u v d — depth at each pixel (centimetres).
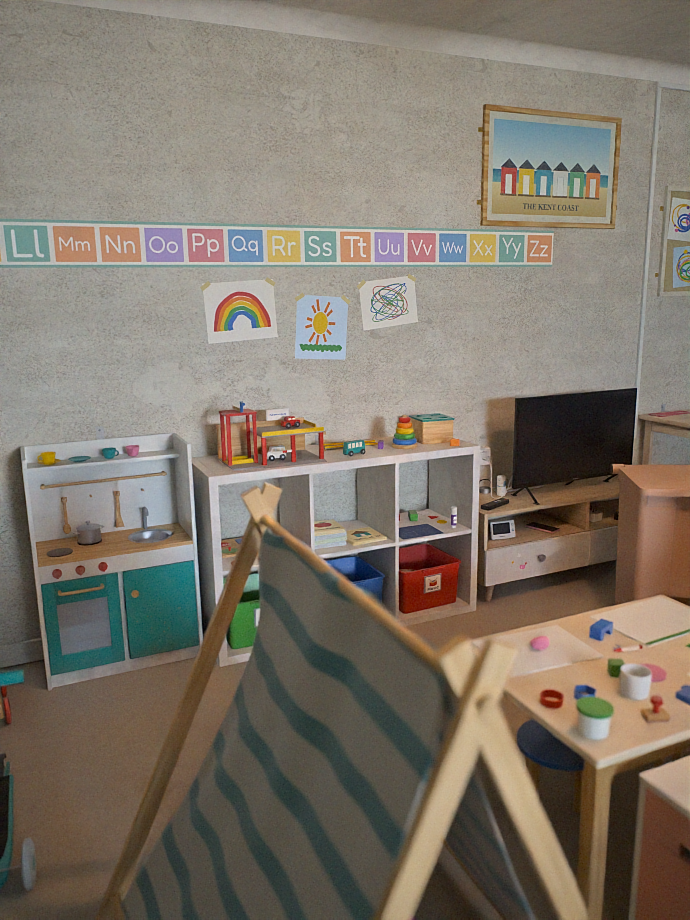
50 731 247.8
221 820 144.4
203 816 149.4
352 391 332.0
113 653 280.9
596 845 156.9
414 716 103.1
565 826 199.4
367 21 297.4
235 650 294.8
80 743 240.8
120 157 274.3
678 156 381.9
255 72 288.0
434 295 339.5
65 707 262.3
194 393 302.9
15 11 252.0
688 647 196.7
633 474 303.8
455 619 327.2
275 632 146.7
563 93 346.5
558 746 191.4
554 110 346.3
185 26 274.6
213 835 145.9
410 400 345.1
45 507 285.5
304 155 302.2
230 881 133.5
